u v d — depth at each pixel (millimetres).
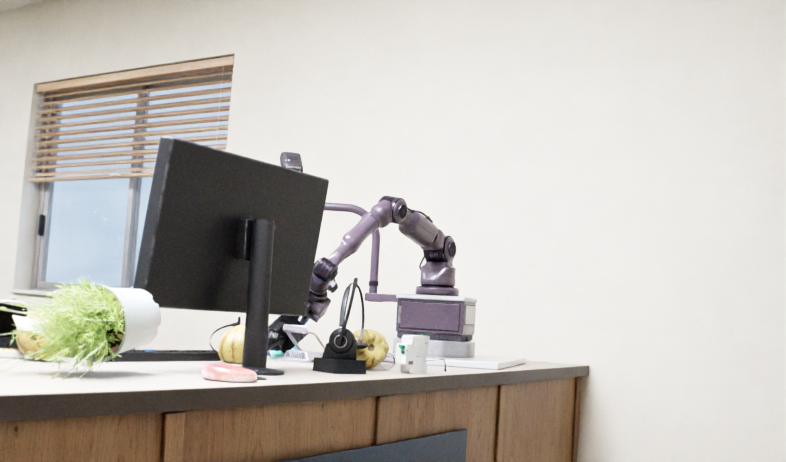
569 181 3075
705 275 2805
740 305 2738
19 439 1128
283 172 1894
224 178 1744
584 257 3017
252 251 1783
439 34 3401
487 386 2351
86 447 1224
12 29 4794
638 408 2864
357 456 1790
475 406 2290
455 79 3344
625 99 3004
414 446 1988
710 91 2859
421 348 2056
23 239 4586
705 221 2823
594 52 3078
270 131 3762
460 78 3334
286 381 1617
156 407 1299
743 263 2748
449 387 2096
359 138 3531
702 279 2808
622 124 3000
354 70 3580
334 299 3506
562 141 3103
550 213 3097
